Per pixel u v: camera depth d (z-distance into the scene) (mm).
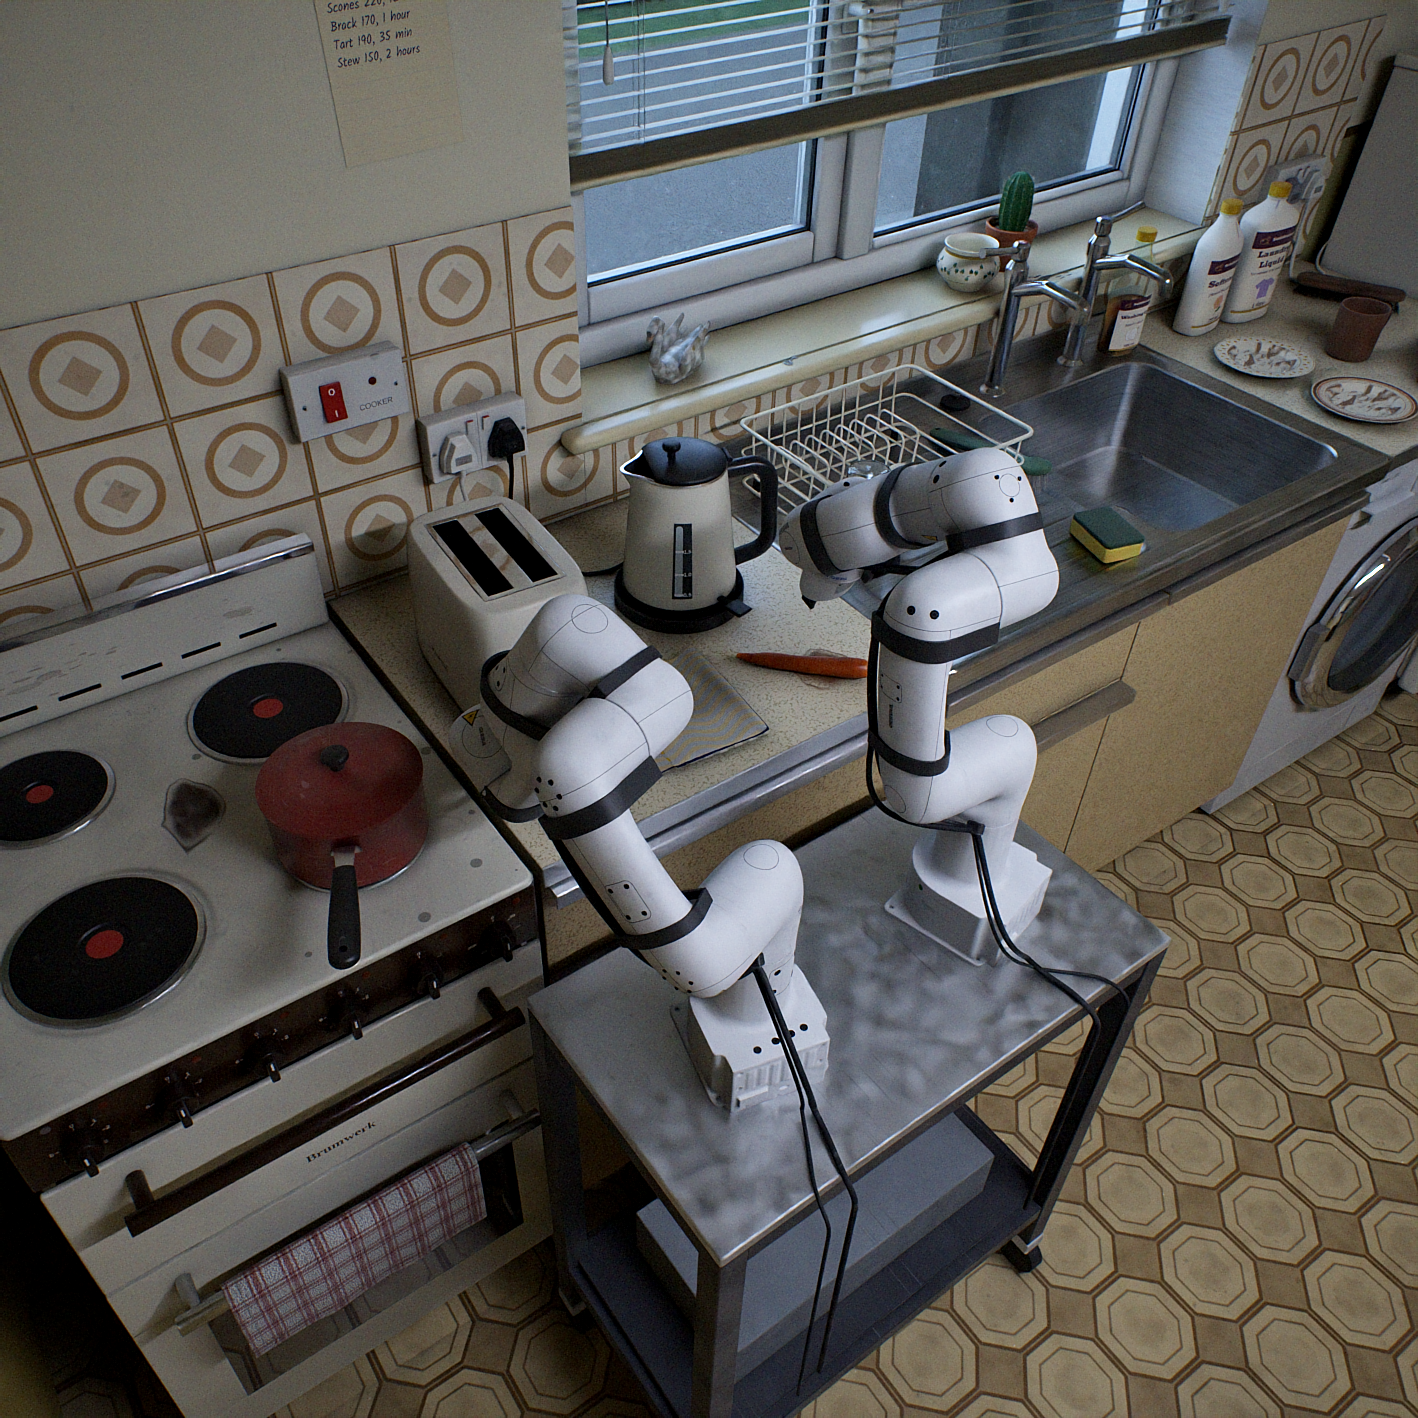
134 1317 1365
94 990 1216
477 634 1393
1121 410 2344
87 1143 1152
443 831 1390
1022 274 2045
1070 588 1751
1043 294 2023
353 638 1665
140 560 1518
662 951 1036
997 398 2181
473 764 1233
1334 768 2776
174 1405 1770
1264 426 2142
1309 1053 2220
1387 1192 2026
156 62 1242
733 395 1877
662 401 1843
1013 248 2019
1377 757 2804
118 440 1421
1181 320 2363
